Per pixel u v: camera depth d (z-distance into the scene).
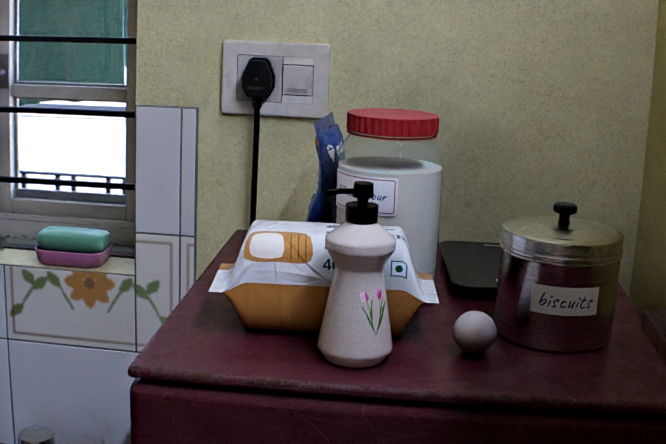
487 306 1.127
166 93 1.454
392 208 1.078
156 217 1.496
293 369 0.913
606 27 1.375
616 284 1.000
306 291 0.984
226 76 1.433
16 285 1.543
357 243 0.894
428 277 1.068
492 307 1.124
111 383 1.565
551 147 1.420
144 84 1.454
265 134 1.455
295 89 1.428
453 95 1.417
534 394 0.875
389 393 0.878
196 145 1.466
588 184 1.427
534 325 0.985
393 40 1.408
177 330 1.001
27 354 1.568
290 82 1.426
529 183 1.435
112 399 1.571
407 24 1.401
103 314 1.539
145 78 1.452
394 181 1.072
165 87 1.452
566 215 1.009
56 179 1.605
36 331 1.557
